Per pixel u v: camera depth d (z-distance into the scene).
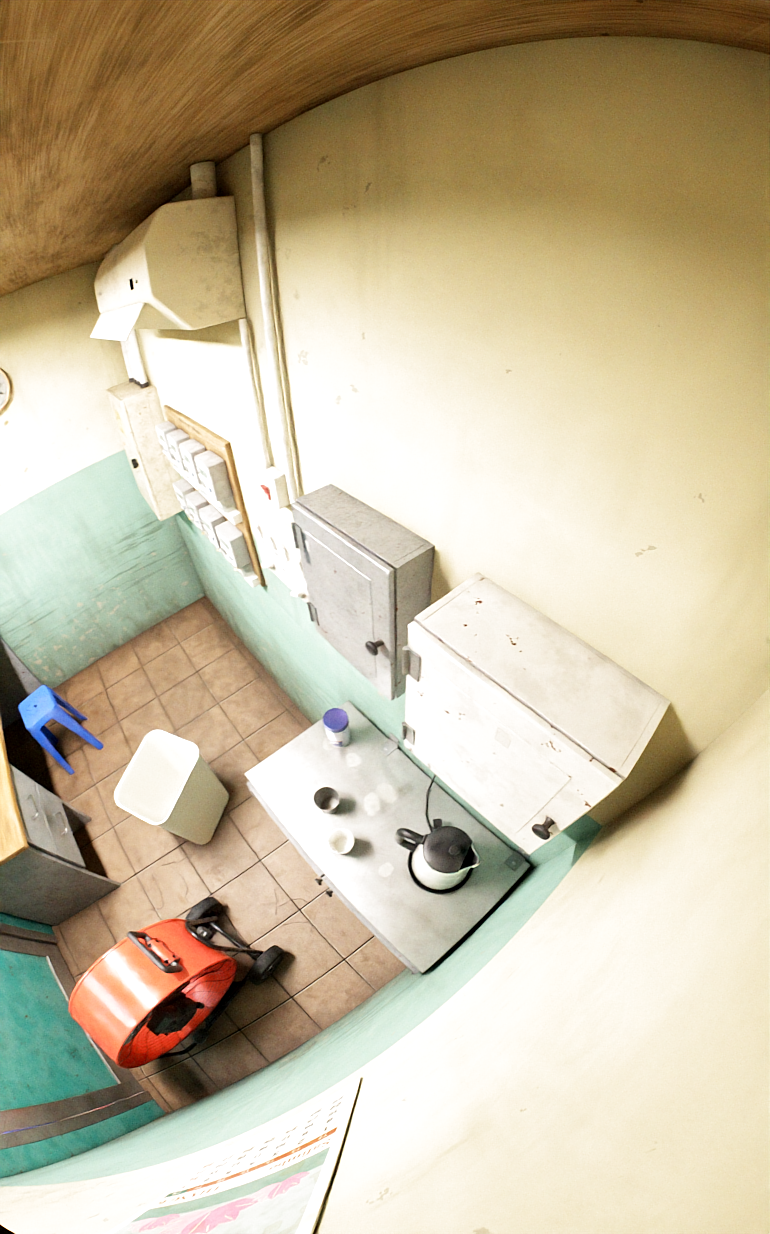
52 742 1.923
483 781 0.603
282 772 1.205
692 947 0.149
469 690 0.502
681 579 0.366
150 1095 0.699
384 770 1.219
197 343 0.933
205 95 0.202
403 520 0.676
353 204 0.385
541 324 0.338
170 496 1.767
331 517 0.703
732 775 0.287
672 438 0.306
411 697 0.642
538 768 0.469
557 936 0.376
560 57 0.125
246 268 0.612
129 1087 0.667
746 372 0.224
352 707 1.377
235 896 1.522
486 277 0.345
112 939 1.260
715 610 0.348
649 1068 0.084
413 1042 0.367
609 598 0.450
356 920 1.481
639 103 0.127
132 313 0.610
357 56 0.171
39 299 1.146
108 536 2.123
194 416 1.218
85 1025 0.586
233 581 1.891
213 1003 1.075
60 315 1.274
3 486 1.499
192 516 1.571
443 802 1.144
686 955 0.148
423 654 0.543
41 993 0.787
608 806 0.629
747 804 0.223
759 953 0.096
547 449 0.416
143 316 0.718
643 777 0.532
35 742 1.957
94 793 1.795
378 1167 0.100
